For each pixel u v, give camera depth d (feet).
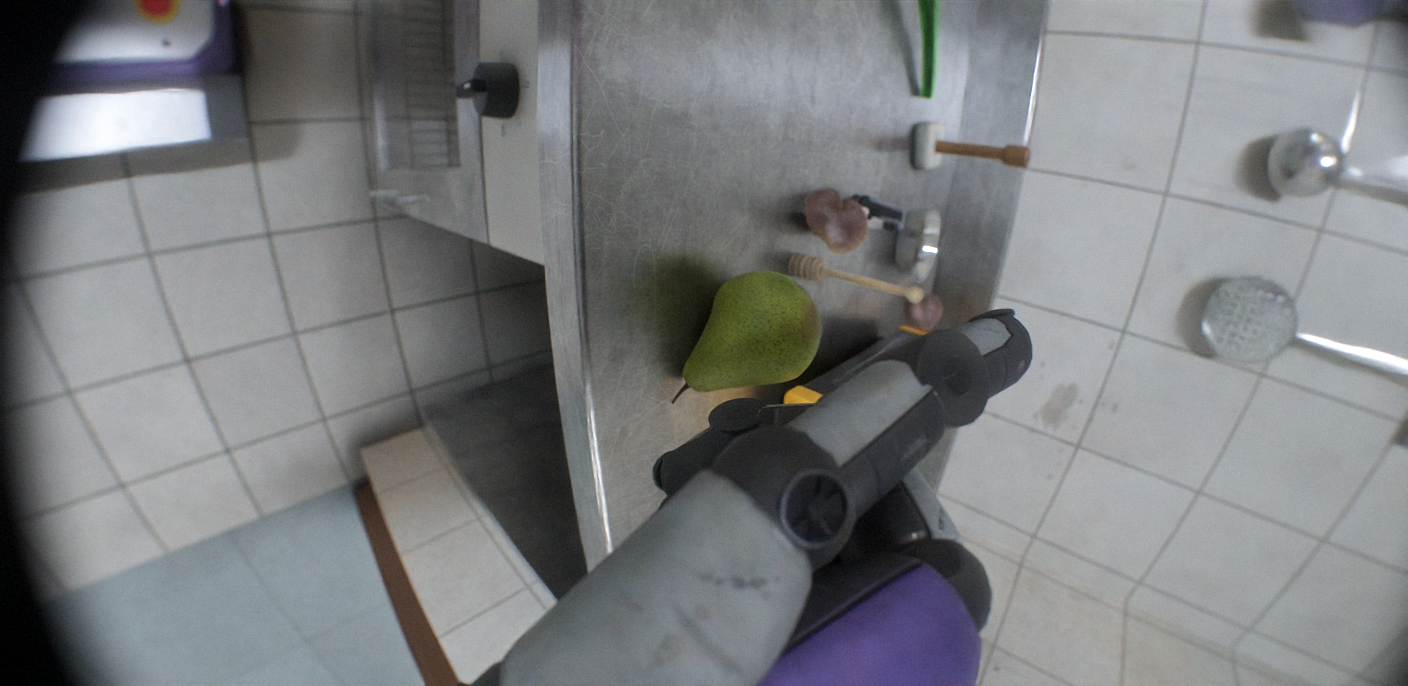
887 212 1.471
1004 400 2.277
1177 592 1.821
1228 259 1.432
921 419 0.375
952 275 2.240
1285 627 1.458
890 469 0.356
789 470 0.317
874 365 0.422
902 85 1.385
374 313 2.647
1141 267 1.682
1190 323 1.594
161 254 1.579
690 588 0.261
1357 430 1.187
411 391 3.002
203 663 2.017
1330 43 0.963
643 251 0.805
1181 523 1.768
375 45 1.848
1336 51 0.958
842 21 1.027
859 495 0.342
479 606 1.863
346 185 2.272
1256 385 1.451
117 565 1.578
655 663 0.229
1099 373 1.918
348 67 2.040
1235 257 1.412
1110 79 1.541
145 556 1.709
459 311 3.142
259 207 1.921
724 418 0.588
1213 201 1.417
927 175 1.795
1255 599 1.553
